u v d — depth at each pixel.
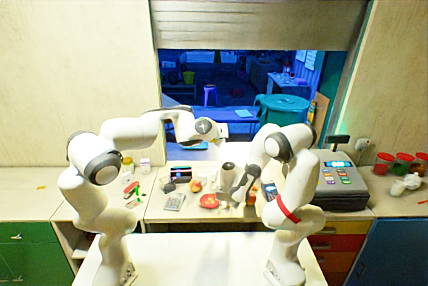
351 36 1.522
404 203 1.490
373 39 1.410
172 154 1.962
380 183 1.666
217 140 1.128
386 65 1.488
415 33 1.402
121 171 1.739
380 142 1.763
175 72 5.849
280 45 1.543
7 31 1.328
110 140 0.727
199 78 8.206
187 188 1.582
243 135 4.357
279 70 6.088
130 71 1.456
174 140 3.101
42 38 1.351
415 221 1.398
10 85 1.474
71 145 0.733
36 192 1.521
